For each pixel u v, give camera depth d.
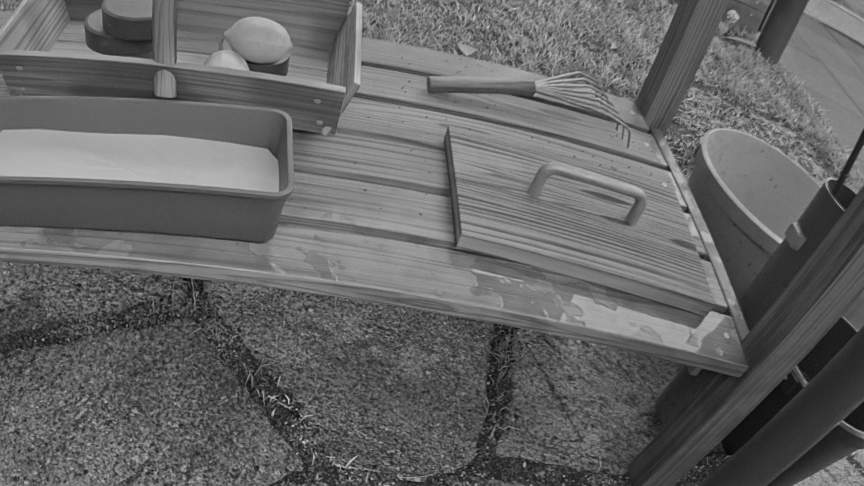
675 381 0.828
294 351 0.951
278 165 0.685
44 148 0.698
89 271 1.027
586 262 0.636
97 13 0.759
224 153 0.695
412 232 0.681
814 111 1.340
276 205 0.623
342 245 0.672
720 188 0.767
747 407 0.643
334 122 0.709
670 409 0.841
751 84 1.369
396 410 0.906
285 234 0.679
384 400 0.914
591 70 1.303
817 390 0.410
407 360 0.942
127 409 0.918
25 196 0.649
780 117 1.317
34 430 0.907
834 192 0.500
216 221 0.651
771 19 1.367
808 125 1.321
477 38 1.367
